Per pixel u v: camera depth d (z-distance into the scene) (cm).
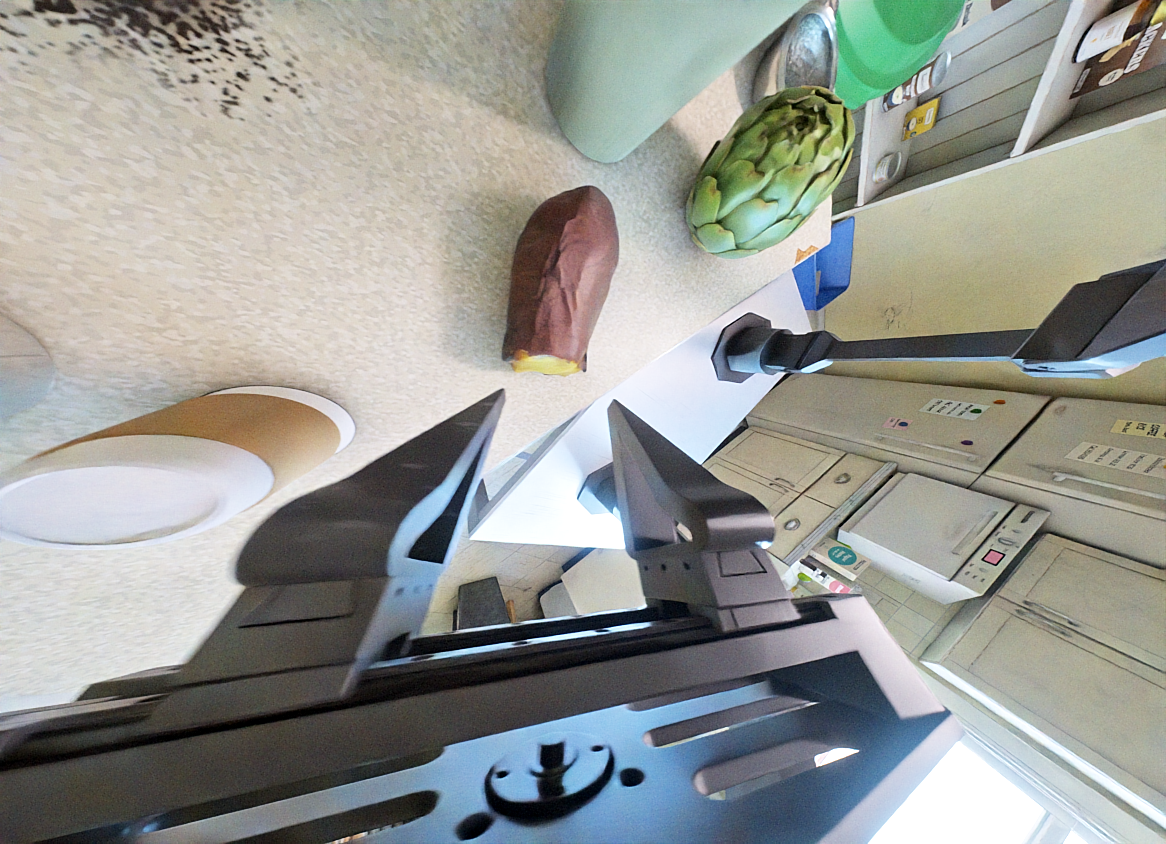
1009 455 109.9
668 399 57.5
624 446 10.2
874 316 147.8
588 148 16.2
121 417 13.1
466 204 15.5
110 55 9.4
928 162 94.0
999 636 97.1
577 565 171.4
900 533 116.3
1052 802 89.2
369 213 13.9
